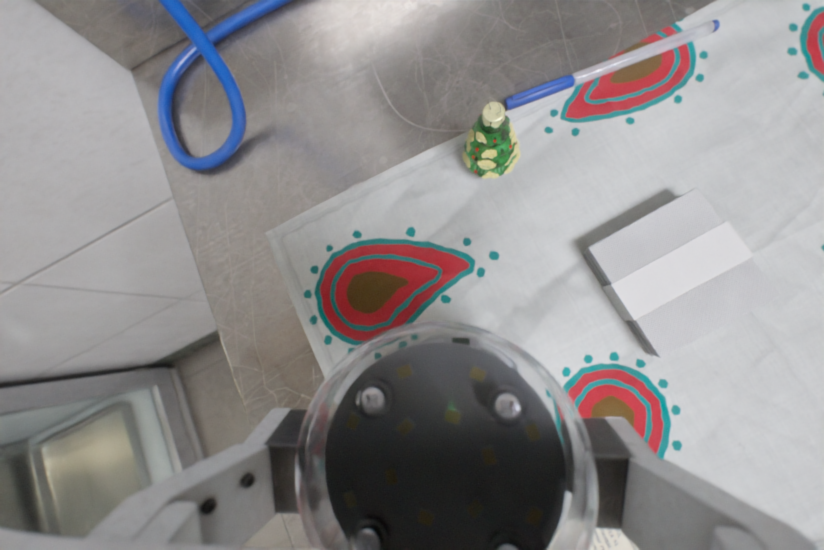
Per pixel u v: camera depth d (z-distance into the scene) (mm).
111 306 697
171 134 286
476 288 237
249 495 75
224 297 266
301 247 261
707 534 61
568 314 226
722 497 62
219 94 295
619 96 242
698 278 202
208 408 1187
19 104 310
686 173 228
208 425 1178
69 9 257
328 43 286
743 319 210
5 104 305
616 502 76
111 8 268
